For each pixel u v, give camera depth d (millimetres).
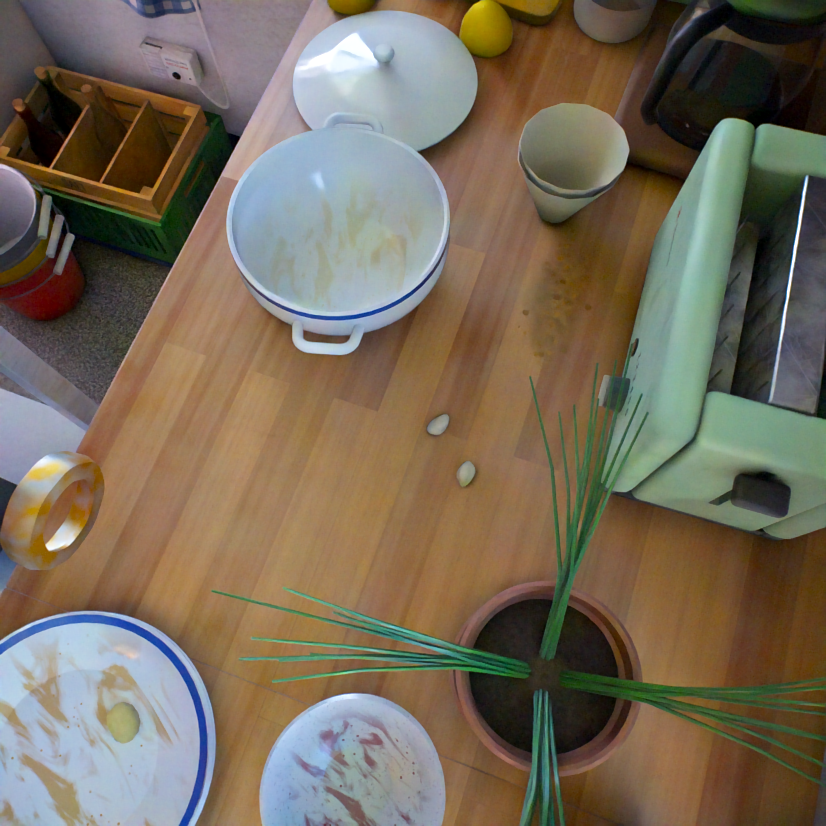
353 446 638
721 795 543
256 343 672
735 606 588
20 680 555
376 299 678
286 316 607
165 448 640
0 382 1568
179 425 647
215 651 583
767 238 553
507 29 764
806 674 570
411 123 727
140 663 556
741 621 584
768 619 584
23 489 459
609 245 700
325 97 737
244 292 690
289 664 579
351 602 594
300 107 747
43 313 1574
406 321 677
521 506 618
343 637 585
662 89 622
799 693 566
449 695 569
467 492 623
